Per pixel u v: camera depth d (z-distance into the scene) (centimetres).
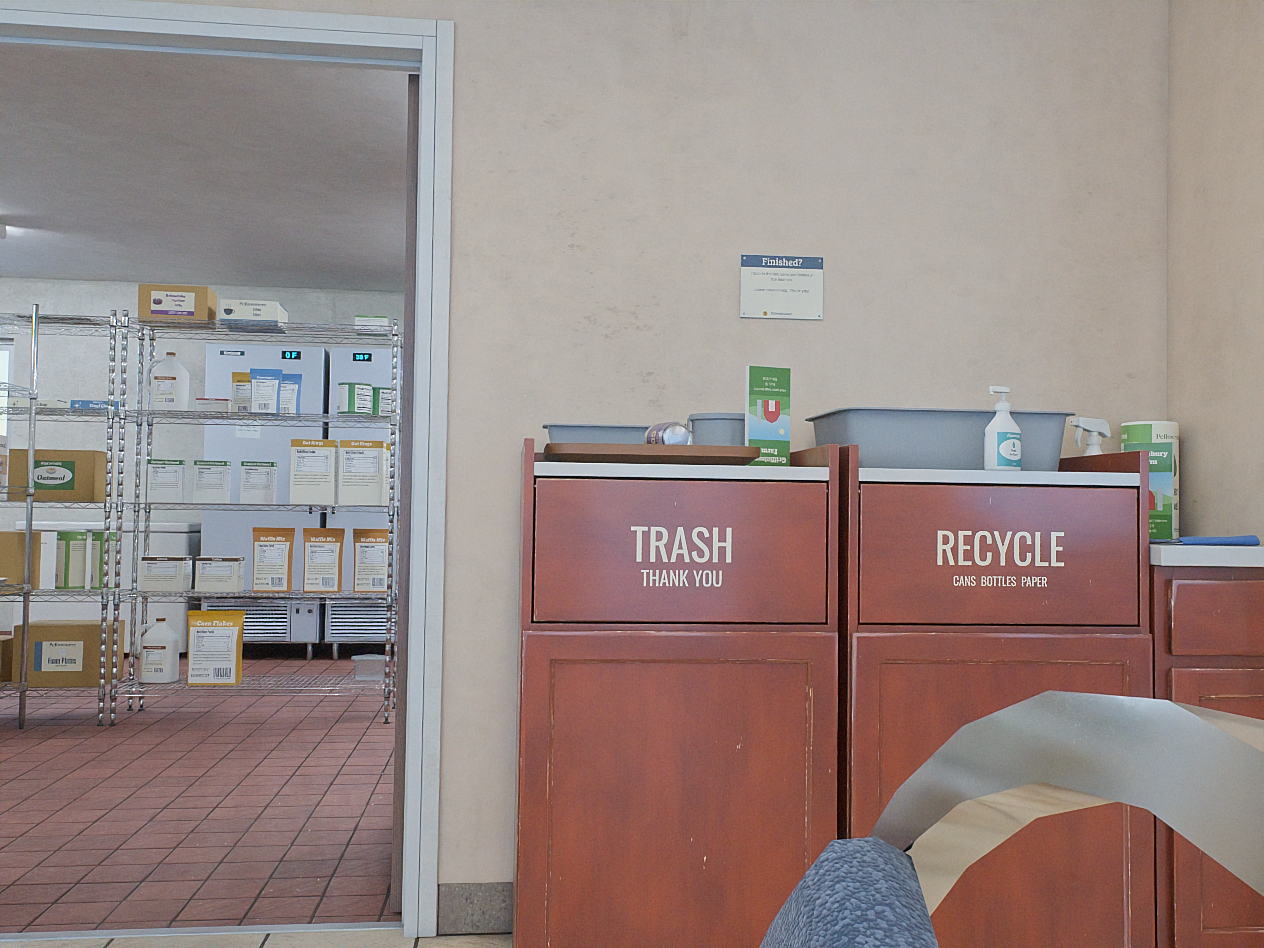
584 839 225.8
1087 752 23.9
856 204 295.0
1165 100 304.4
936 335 296.0
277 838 358.8
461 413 283.1
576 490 229.2
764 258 291.6
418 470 280.2
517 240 285.9
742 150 292.4
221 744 500.9
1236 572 242.1
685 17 292.1
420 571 279.4
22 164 564.3
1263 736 19.8
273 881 317.8
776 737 230.3
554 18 288.6
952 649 233.8
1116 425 300.1
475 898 278.8
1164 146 303.9
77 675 547.0
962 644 234.0
